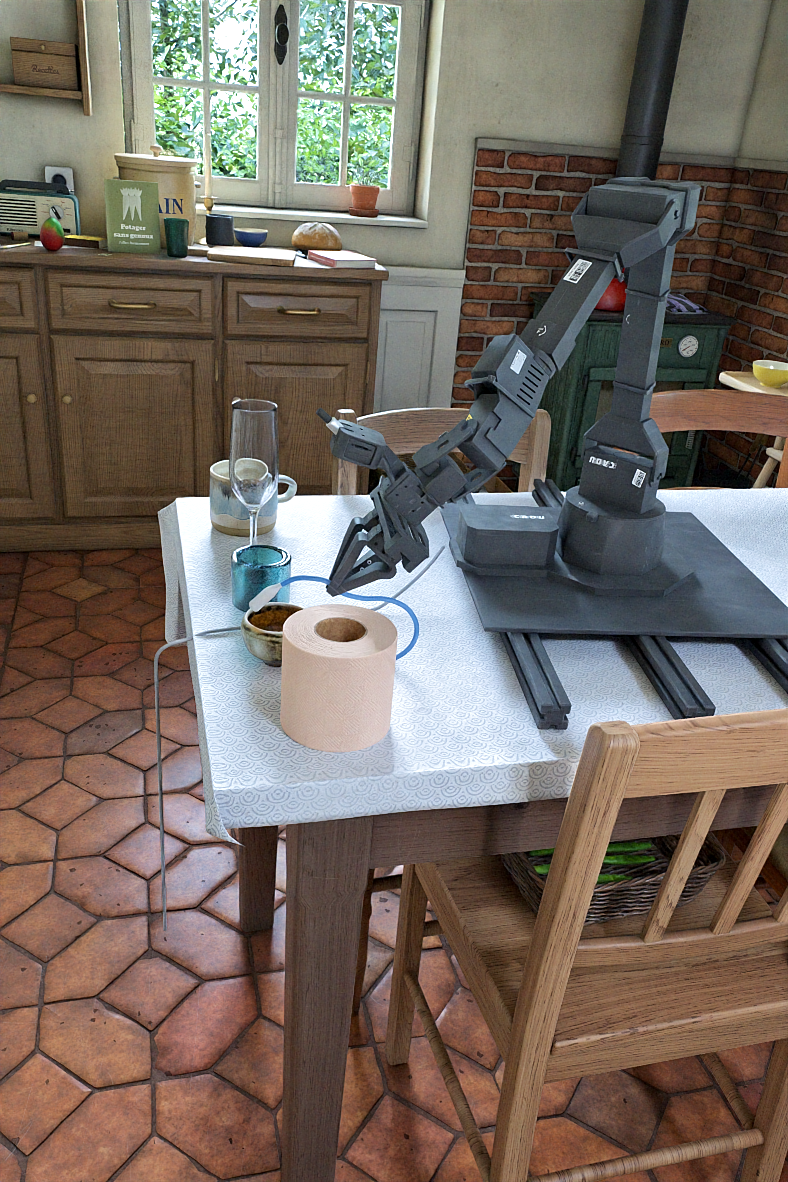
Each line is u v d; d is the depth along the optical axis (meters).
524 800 0.898
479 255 3.418
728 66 3.361
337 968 1.013
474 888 1.175
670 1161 1.136
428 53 3.244
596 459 1.177
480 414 0.922
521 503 1.511
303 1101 1.098
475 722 0.940
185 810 1.971
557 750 0.907
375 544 0.937
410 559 0.897
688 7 3.245
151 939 1.662
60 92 2.762
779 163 3.241
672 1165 1.368
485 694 0.989
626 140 3.151
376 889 1.441
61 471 2.937
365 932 1.468
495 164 3.295
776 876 1.321
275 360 2.934
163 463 2.995
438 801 0.876
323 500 1.460
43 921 1.681
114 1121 1.364
